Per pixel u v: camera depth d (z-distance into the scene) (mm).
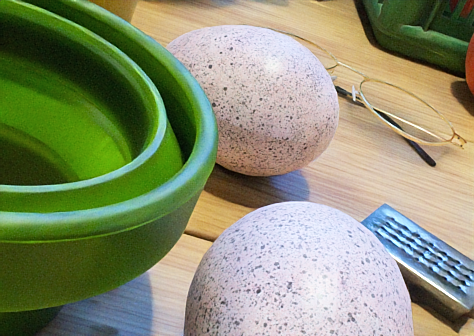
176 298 223
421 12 469
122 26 216
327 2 538
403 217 287
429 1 469
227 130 263
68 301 147
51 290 142
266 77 259
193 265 238
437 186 345
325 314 156
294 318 155
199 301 172
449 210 328
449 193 343
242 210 274
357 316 158
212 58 265
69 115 219
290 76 261
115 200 157
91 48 209
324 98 267
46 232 132
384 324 161
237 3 470
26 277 136
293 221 175
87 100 218
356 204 306
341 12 531
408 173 346
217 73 263
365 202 310
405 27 472
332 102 272
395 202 318
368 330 158
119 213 142
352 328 156
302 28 471
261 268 164
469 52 442
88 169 212
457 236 311
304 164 278
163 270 231
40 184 227
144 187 166
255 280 163
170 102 213
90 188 151
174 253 240
